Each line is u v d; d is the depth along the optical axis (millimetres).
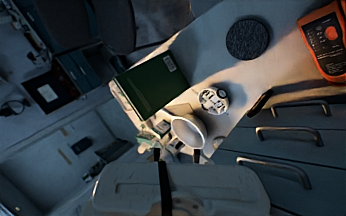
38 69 2040
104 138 5504
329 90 304
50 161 4628
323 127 260
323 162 212
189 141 680
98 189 183
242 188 182
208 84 497
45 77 1988
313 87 319
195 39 440
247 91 421
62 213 1888
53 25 1191
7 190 3738
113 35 1240
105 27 1260
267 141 292
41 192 4458
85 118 5231
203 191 182
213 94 493
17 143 1871
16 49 1938
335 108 284
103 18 1212
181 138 690
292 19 284
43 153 4555
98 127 5427
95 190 183
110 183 191
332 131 246
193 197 162
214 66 447
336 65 259
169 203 158
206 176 199
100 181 194
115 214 163
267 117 356
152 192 182
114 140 5647
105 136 5528
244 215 151
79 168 5015
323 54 262
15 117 1880
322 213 167
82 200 1936
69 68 1756
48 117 2054
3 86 1846
